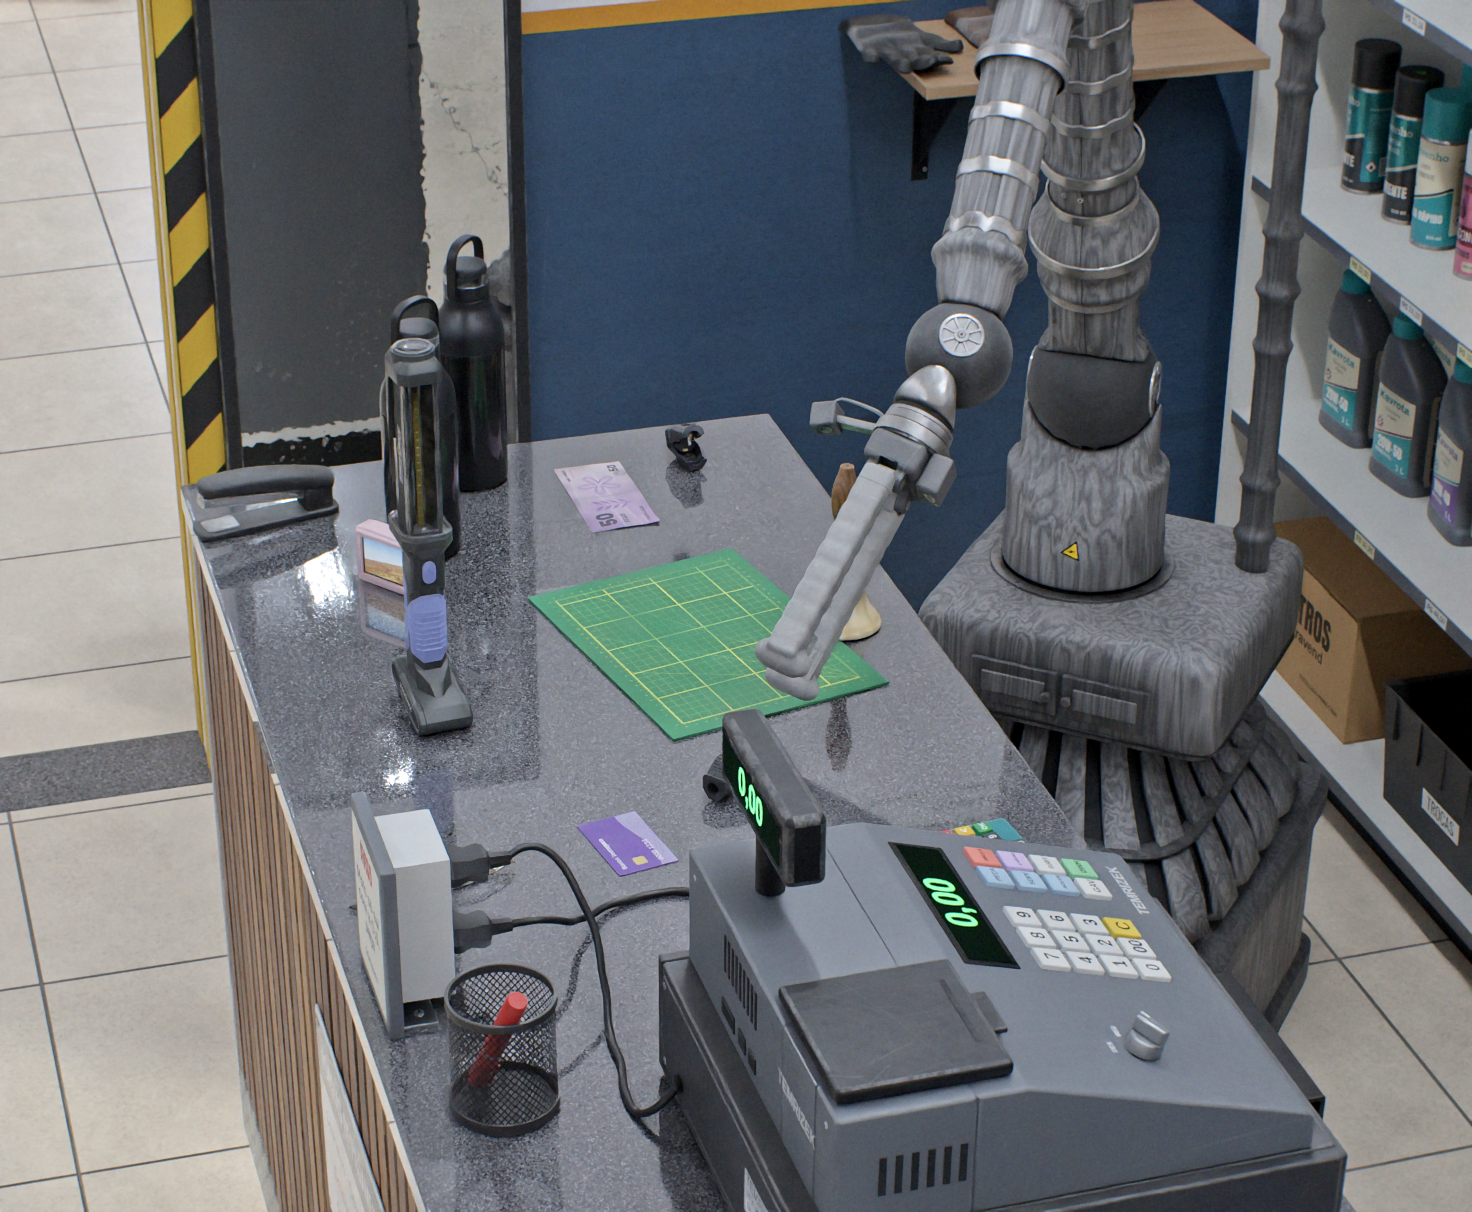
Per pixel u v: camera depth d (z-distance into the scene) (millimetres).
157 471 5400
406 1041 2411
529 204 4224
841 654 2929
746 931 2182
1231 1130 2094
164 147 4043
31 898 4257
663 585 3047
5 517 5250
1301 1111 2106
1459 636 3923
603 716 2837
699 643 2948
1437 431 4202
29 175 6651
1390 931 4184
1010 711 3583
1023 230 2826
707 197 4290
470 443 3200
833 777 2745
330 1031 2710
